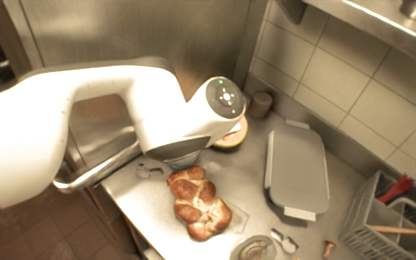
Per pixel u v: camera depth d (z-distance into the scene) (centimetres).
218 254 59.7
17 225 133.8
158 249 58.5
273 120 95.8
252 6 72.5
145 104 35.9
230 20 69.0
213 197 63.3
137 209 64.7
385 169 75.4
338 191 77.3
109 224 88.8
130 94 36.9
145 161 75.3
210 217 60.6
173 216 64.9
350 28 64.0
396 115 66.4
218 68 80.7
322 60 75.4
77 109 48.3
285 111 94.9
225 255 59.7
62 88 24.8
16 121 18.8
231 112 35.6
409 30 33.2
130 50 49.8
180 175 67.5
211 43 69.3
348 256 62.6
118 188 67.9
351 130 80.2
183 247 59.7
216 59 76.5
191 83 74.4
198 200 63.1
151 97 36.0
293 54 81.8
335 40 69.0
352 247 63.1
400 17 37.9
